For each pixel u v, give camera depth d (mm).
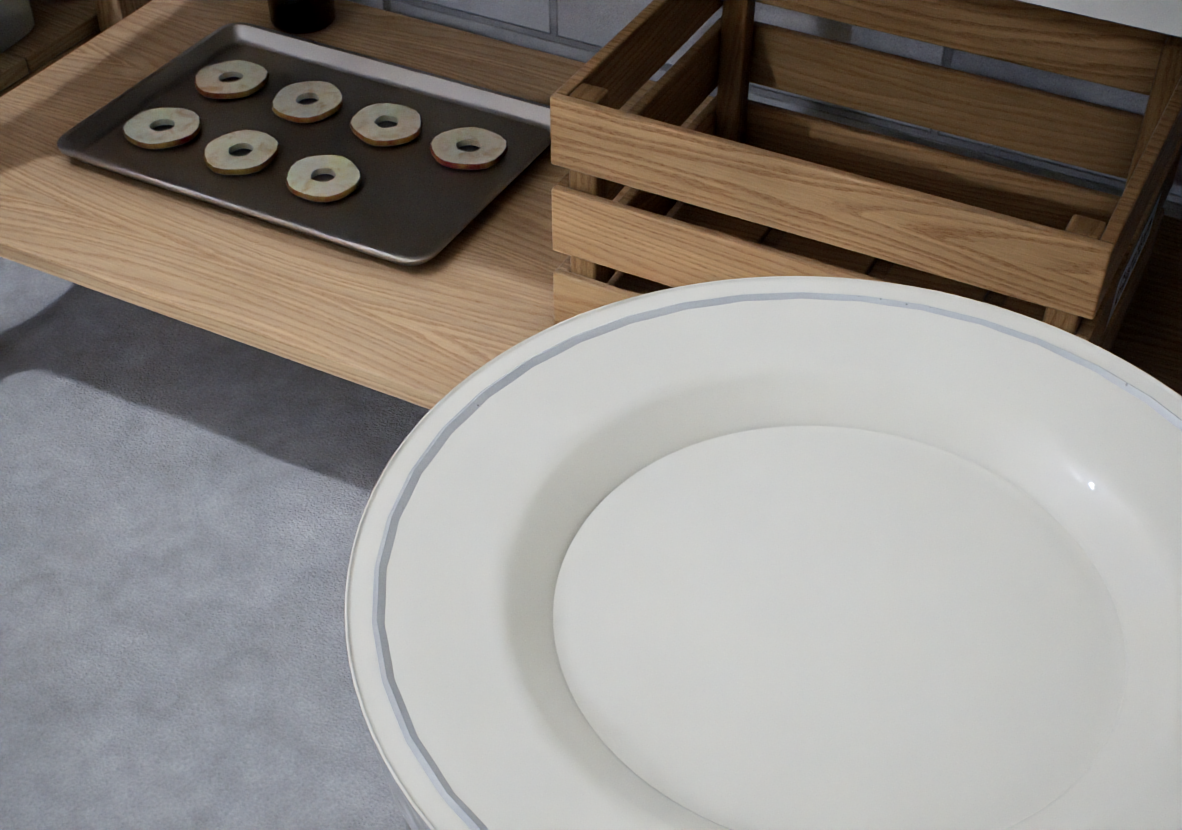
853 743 449
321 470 1462
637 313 565
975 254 1029
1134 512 502
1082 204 1310
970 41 1267
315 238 1359
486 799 414
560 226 1180
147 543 1391
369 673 443
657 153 1097
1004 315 565
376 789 1204
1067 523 513
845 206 1053
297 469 1462
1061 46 1235
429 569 475
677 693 462
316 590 1352
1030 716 457
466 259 1338
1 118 1496
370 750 1231
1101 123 1259
